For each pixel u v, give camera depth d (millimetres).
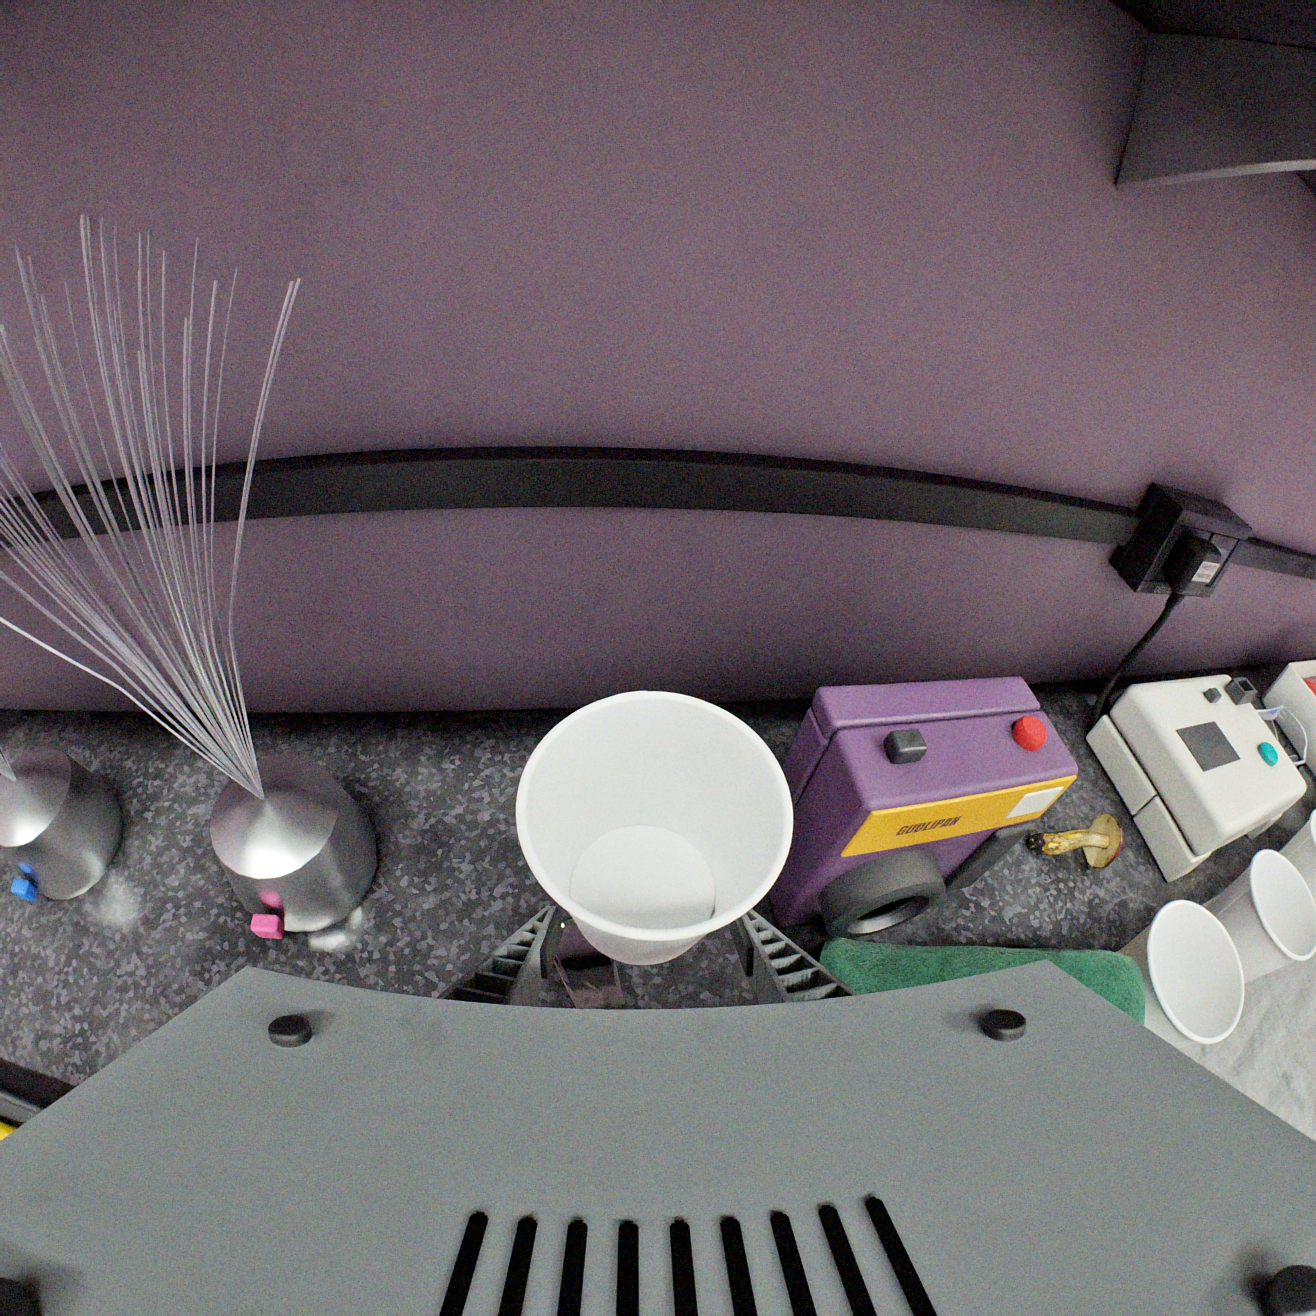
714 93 157
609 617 327
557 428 247
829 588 335
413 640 317
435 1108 51
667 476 256
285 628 296
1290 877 218
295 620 294
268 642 301
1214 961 194
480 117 153
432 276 192
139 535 237
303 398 215
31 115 88
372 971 239
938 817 214
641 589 316
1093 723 391
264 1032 59
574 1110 53
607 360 229
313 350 202
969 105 157
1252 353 235
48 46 71
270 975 74
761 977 137
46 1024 167
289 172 150
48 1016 170
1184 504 288
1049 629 394
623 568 305
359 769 319
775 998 120
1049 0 115
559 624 325
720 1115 52
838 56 146
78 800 224
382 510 245
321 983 75
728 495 267
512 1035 68
